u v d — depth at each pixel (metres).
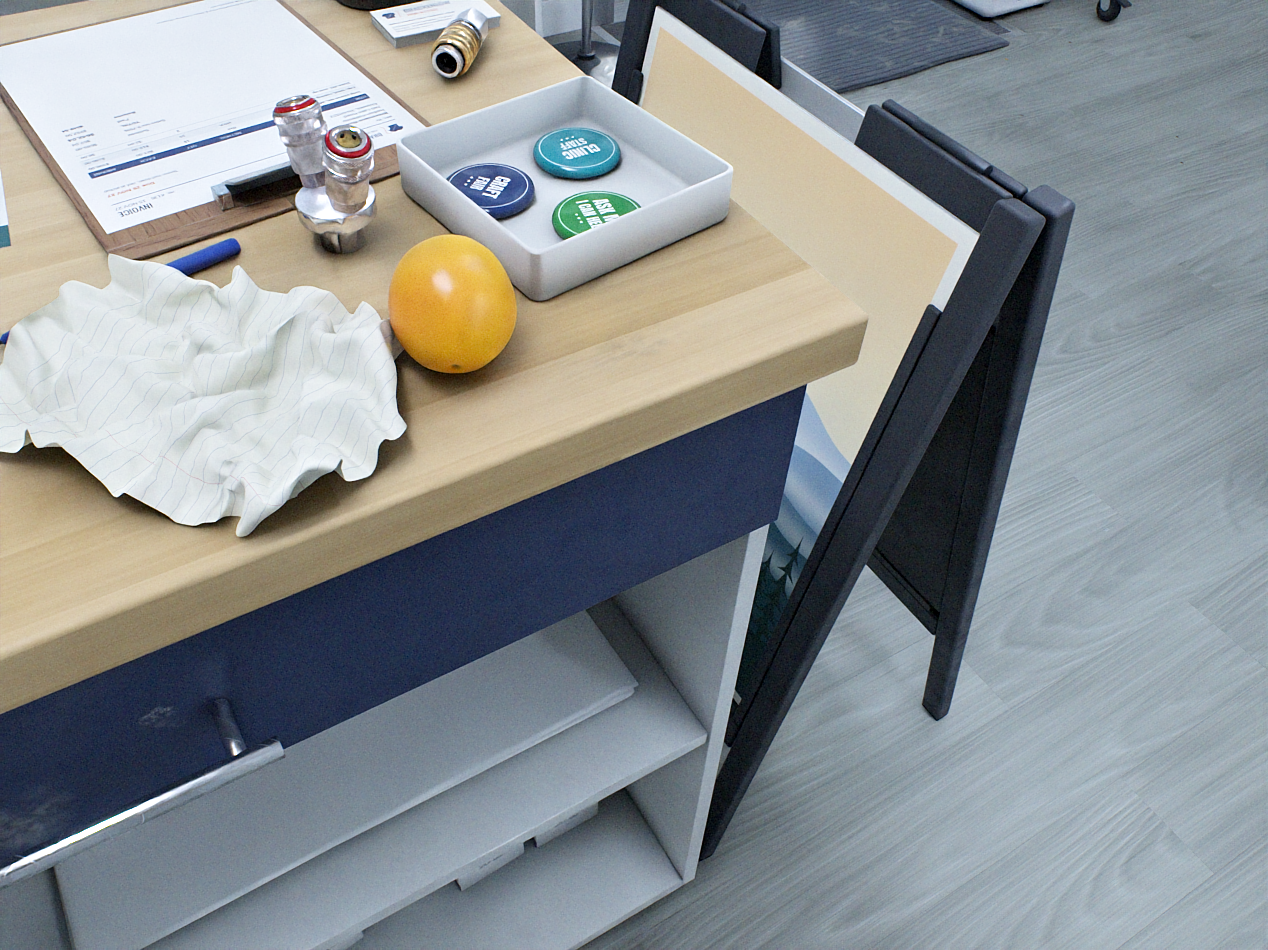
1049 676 1.513
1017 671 1.517
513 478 0.511
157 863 0.845
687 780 1.053
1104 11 3.067
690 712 0.967
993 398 0.925
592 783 0.915
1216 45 3.000
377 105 0.721
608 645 1.003
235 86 0.733
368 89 0.737
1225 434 1.877
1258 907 1.291
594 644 1.003
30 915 0.823
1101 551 1.679
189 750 0.535
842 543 0.958
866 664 1.517
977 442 0.986
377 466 0.491
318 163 0.578
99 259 0.595
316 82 0.741
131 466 0.468
